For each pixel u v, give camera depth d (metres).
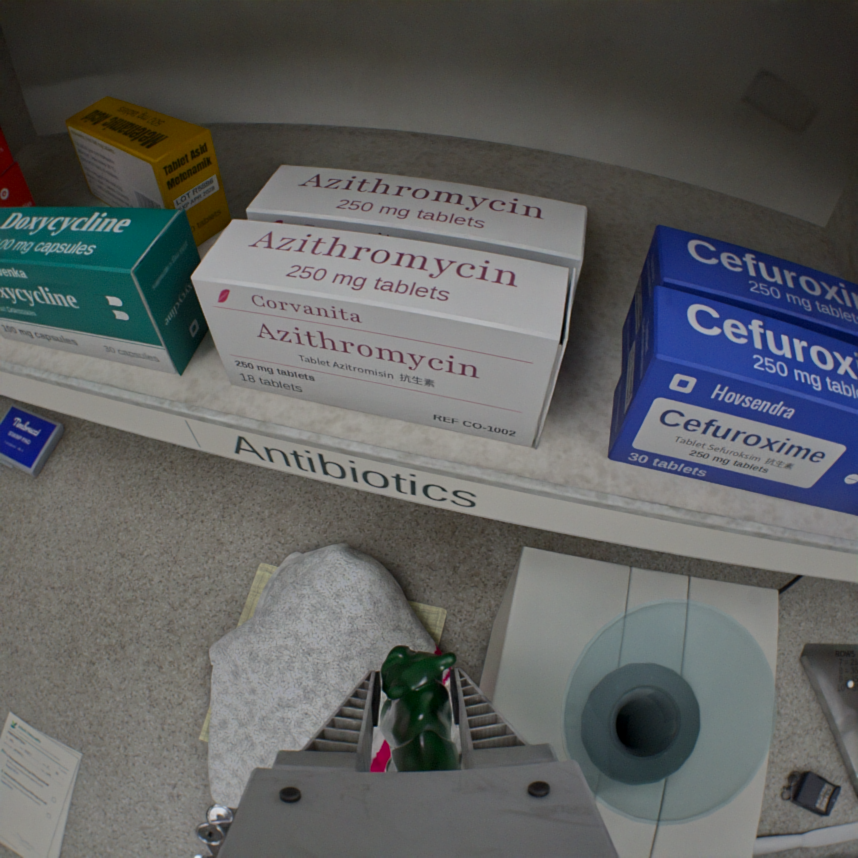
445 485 0.197
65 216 0.192
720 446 0.174
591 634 0.345
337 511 0.612
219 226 0.262
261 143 0.314
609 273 0.249
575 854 0.111
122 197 0.260
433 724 0.226
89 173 0.272
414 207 0.186
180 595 0.554
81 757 0.447
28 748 0.441
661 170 0.297
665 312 0.161
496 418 0.190
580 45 0.250
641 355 0.170
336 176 0.197
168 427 0.214
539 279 0.167
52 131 0.353
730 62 0.230
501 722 0.199
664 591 0.360
